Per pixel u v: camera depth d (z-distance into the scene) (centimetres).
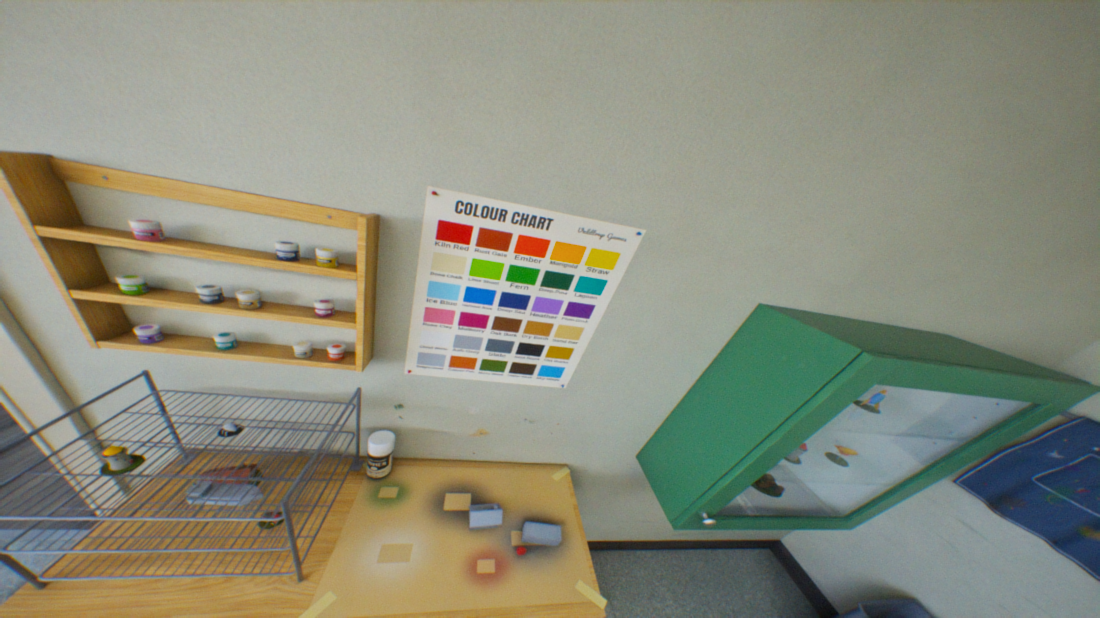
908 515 131.3
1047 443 100.3
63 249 54.6
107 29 43.4
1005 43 53.5
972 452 79.6
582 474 118.9
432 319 74.3
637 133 56.3
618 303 76.5
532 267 69.0
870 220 69.9
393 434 89.4
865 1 48.8
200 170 53.6
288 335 73.5
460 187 58.7
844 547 148.5
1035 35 53.2
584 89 52.0
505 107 52.4
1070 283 85.9
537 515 93.4
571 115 53.9
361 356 70.3
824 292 80.2
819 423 66.1
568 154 57.2
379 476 92.9
